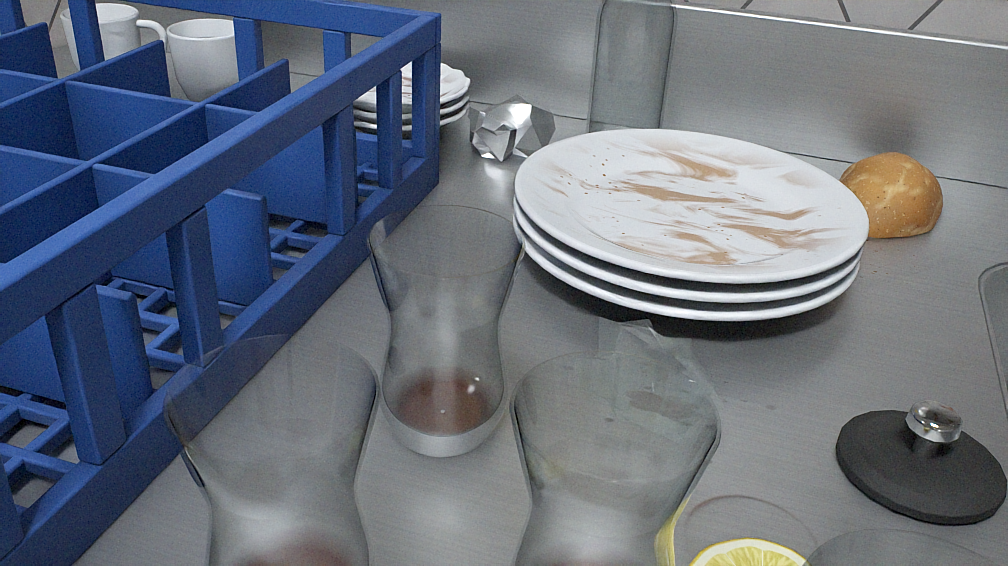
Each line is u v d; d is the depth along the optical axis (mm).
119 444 341
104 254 312
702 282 480
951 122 660
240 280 452
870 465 383
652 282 463
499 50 745
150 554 335
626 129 612
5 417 379
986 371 463
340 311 482
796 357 466
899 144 679
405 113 670
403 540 347
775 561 337
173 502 358
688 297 452
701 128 721
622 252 470
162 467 371
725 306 472
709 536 356
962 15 641
